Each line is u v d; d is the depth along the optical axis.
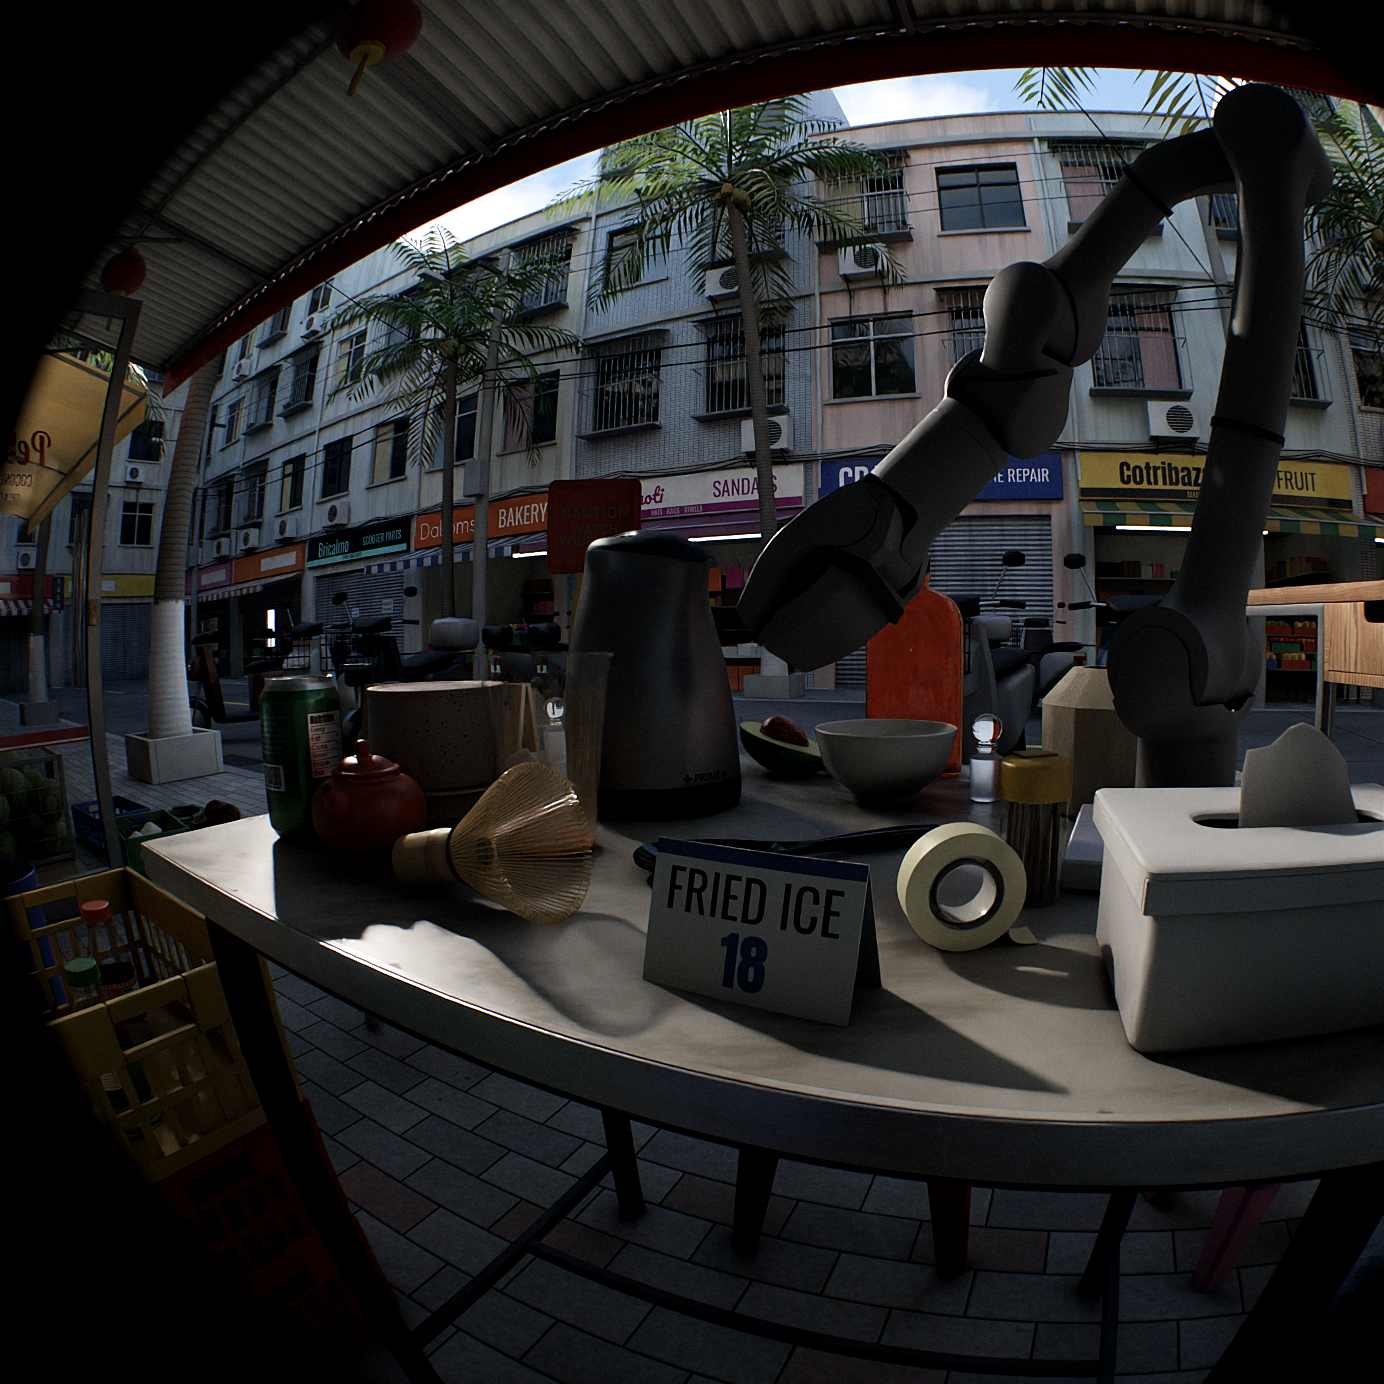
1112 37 1.212
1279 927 0.192
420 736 0.490
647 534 0.575
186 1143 0.408
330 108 1.413
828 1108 0.201
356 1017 1.409
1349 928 0.185
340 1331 0.511
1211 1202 0.819
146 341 2.390
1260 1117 0.159
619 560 0.558
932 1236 0.870
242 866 0.365
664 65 1.535
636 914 0.358
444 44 1.290
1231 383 0.344
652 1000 0.267
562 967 0.291
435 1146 1.009
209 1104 0.501
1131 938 0.230
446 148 1.777
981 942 0.311
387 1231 0.758
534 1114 1.165
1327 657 1.164
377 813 0.381
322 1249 0.523
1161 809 0.267
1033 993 0.265
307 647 4.602
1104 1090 0.192
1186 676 0.353
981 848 0.307
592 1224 0.881
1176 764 0.384
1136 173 0.362
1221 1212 0.678
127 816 2.196
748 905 0.275
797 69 1.496
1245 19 1.012
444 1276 0.697
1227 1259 0.634
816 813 0.576
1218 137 0.297
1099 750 0.509
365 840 0.377
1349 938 0.186
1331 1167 0.148
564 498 1.886
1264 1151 0.157
